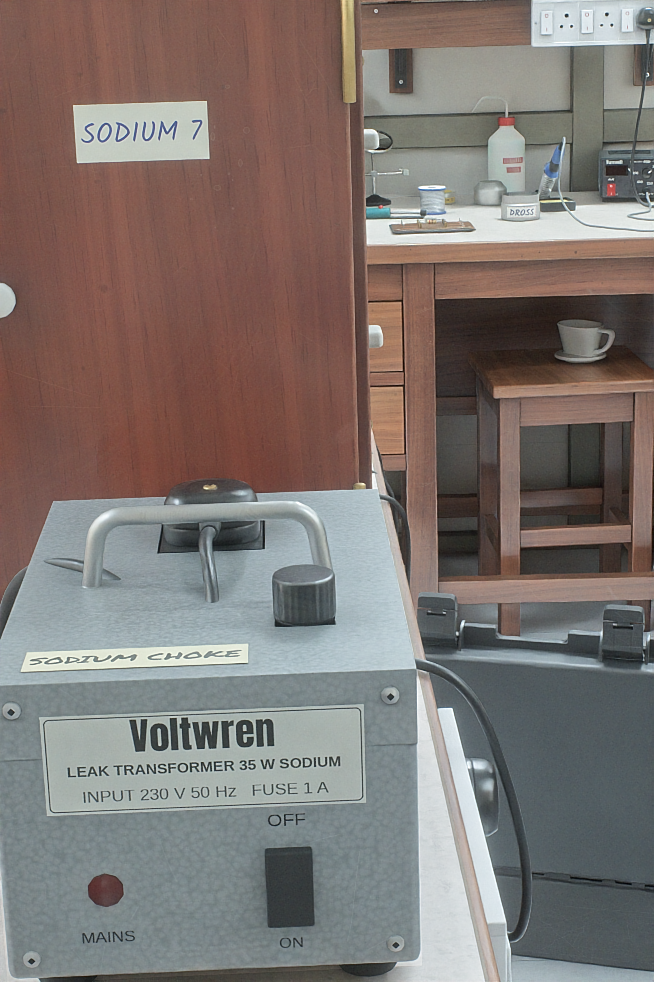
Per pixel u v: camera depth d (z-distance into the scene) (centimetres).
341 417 102.2
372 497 90.1
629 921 236.3
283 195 98.8
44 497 102.9
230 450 102.5
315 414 102.1
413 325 328.2
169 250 99.4
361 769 69.5
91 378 101.1
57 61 96.5
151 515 77.6
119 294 99.9
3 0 95.5
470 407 390.4
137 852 70.1
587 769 225.8
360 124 104.8
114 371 101.1
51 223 98.8
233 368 101.3
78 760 69.0
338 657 69.8
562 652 225.5
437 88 380.7
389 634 72.0
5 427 101.7
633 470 346.2
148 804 69.5
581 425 397.2
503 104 381.4
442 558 401.6
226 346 100.9
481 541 374.2
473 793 97.4
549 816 229.1
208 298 100.2
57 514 88.9
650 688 220.3
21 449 102.1
